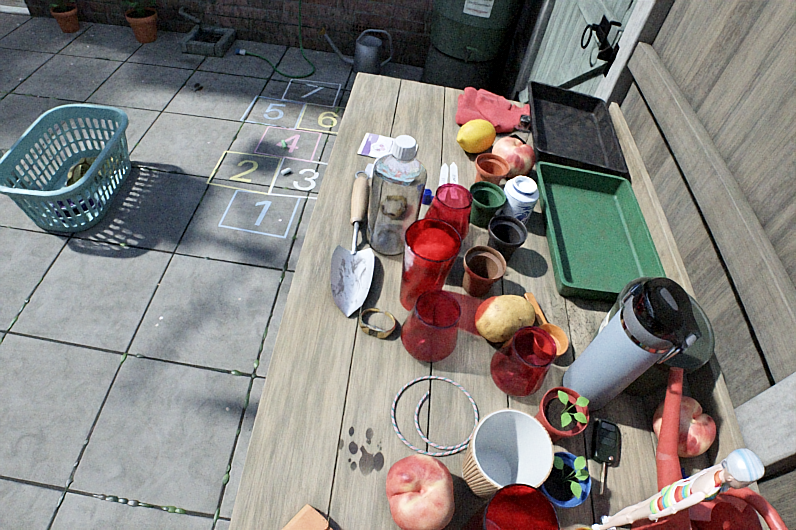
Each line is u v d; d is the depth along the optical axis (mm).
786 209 679
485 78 2605
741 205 752
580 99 1251
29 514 1118
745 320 741
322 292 752
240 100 2436
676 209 994
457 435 643
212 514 1225
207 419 1388
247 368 1520
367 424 631
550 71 1987
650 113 1141
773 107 725
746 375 719
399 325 739
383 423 636
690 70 988
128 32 2735
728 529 546
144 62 2542
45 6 2664
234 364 1519
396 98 1145
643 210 995
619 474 642
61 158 1868
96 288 1589
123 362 1442
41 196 1490
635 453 666
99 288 1592
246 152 2178
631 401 722
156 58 2586
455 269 830
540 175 964
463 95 1198
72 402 1329
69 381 1367
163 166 2031
